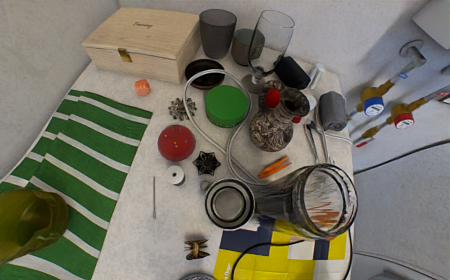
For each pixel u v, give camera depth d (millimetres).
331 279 225
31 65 229
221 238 242
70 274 178
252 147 316
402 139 641
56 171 235
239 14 380
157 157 283
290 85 362
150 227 234
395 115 446
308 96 368
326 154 326
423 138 588
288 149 325
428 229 542
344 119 313
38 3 219
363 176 1038
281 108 221
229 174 288
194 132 313
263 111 274
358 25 316
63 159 248
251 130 280
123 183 254
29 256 179
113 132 287
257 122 269
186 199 261
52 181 227
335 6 299
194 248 227
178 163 284
